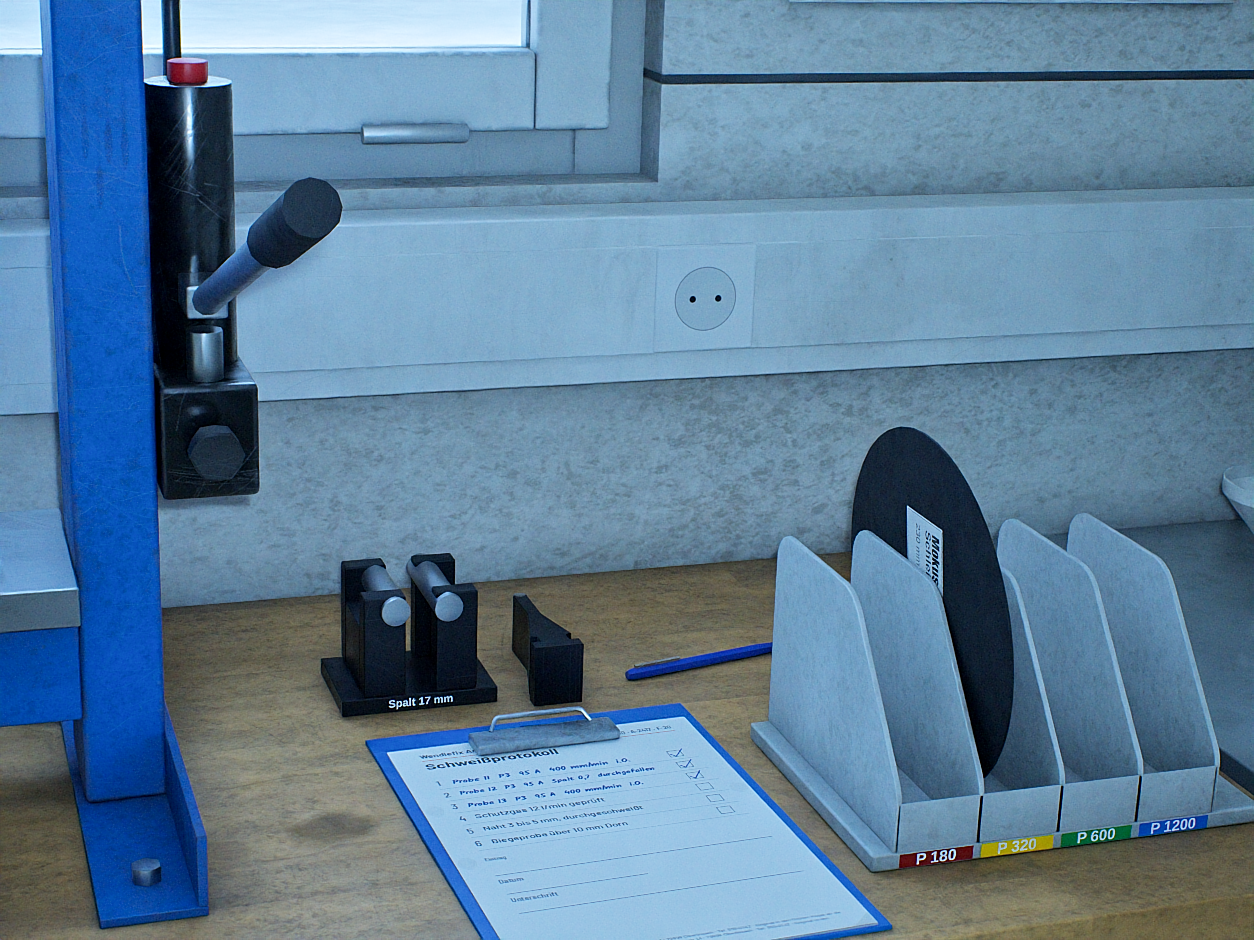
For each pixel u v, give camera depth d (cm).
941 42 174.0
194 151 126.5
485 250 161.0
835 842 132.9
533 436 172.9
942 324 174.5
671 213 165.5
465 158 169.3
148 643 131.2
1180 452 192.9
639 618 167.9
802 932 121.3
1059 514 190.8
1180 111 182.7
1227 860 132.4
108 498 127.8
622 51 170.5
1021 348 177.9
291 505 168.2
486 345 162.7
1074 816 132.7
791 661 142.5
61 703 130.1
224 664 156.5
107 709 131.6
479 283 161.1
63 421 130.0
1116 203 176.8
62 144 121.0
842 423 181.3
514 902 123.5
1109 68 179.4
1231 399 193.0
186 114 125.8
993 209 173.3
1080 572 138.4
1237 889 128.8
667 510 178.6
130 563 129.4
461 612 148.3
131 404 126.6
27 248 150.4
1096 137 180.9
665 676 157.0
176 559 166.5
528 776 139.3
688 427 176.9
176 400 126.8
